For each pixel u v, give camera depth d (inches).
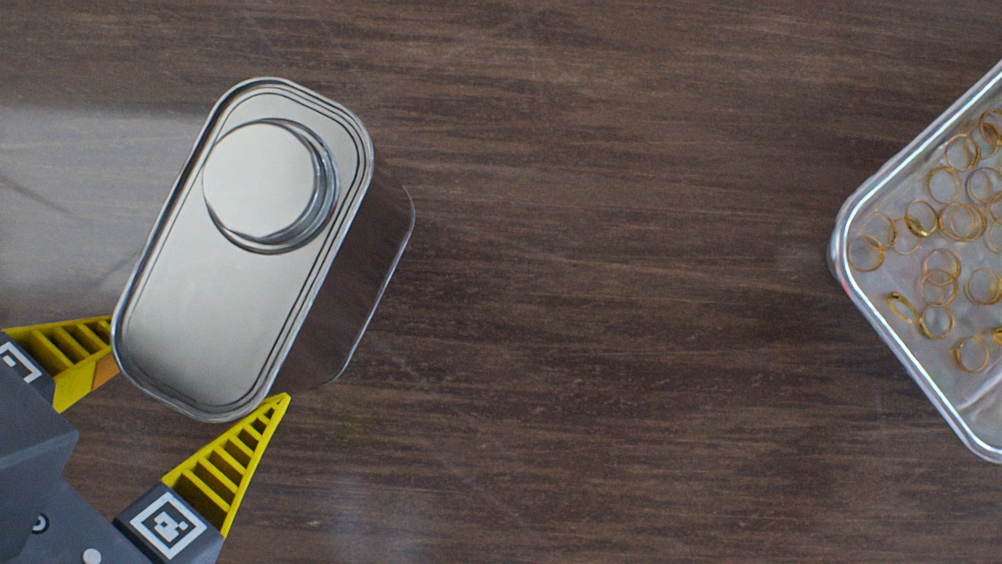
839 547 20.56
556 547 20.54
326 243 13.48
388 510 20.55
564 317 20.65
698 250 20.69
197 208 13.46
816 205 20.72
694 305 20.67
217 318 13.43
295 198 12.80
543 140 20.74
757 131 20.75
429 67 20.76
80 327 14.88
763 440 20.61
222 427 20.58
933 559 20.56
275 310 13.43
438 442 20.59
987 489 20.59
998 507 20.59
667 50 20.79
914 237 20.68
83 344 15.01
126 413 20.58
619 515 20.56
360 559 20.53
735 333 20.66
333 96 20.75
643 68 20.78
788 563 20.55
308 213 12.81
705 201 20.72
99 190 20.69
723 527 20.56
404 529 20.54
